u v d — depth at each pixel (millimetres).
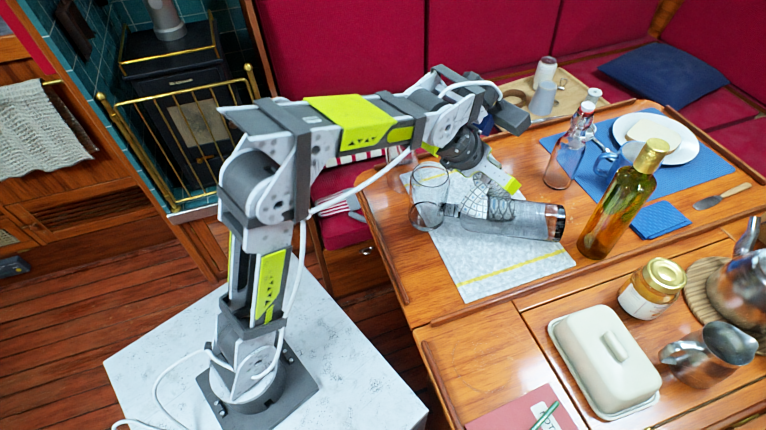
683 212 852
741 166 924
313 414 619
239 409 584
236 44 1466
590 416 609
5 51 1037
